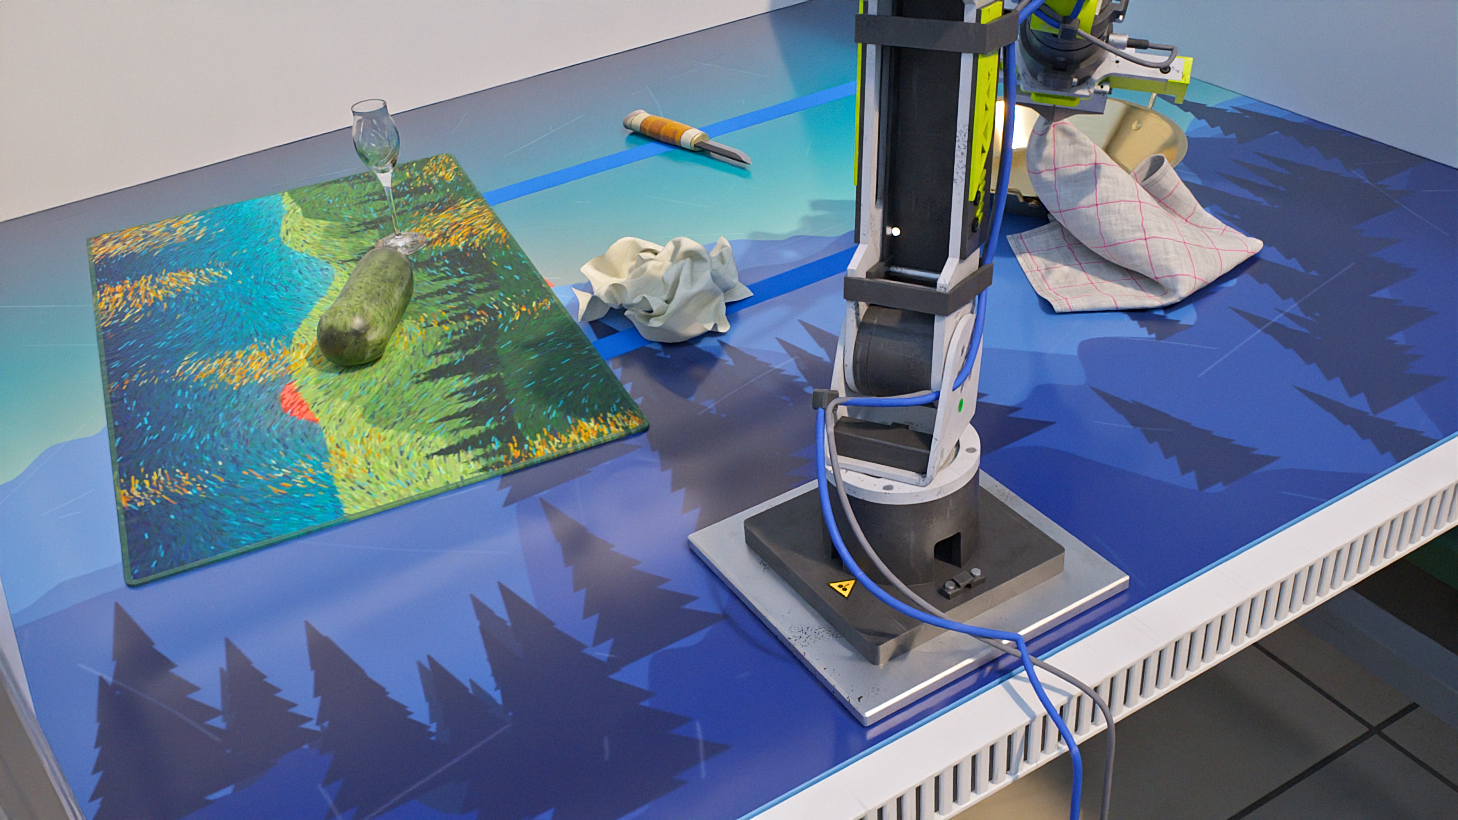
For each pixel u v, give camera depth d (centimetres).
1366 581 187.0
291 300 123.2
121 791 76.8
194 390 111.6
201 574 92.2
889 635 78.5
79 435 107.9
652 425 102.7
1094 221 113.9
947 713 77.1
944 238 79.2
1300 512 88.5
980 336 78.5
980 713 76.9
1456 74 123.9
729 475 96.7
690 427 102.0
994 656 79.6
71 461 104.9
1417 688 144.9
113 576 92.8
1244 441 95.2
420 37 157.9
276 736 79.3
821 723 76.8
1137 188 113.8
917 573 81.4
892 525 79.5
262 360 114.8
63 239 138.7
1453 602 182.4
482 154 148.3
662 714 78.3
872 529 80.1
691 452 99.4
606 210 134.2
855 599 81.3
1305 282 112.3
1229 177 129.3
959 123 73.0
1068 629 81.4
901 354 78.0
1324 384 100.2
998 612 81.6
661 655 82.3
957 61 75.0
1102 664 79.3
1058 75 100.7
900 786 73.1
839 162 139.2
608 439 101.2
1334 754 163.4
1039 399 101.5
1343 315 107.7
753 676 80.3
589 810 73.0
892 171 78.7
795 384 105.8
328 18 151.7
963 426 81.3
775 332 112.4
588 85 163.1
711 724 77.4
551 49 166.9
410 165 146.6
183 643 86.6
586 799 73.7
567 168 143.3
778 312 115.1
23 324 124.1
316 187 143.8
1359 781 159.6
